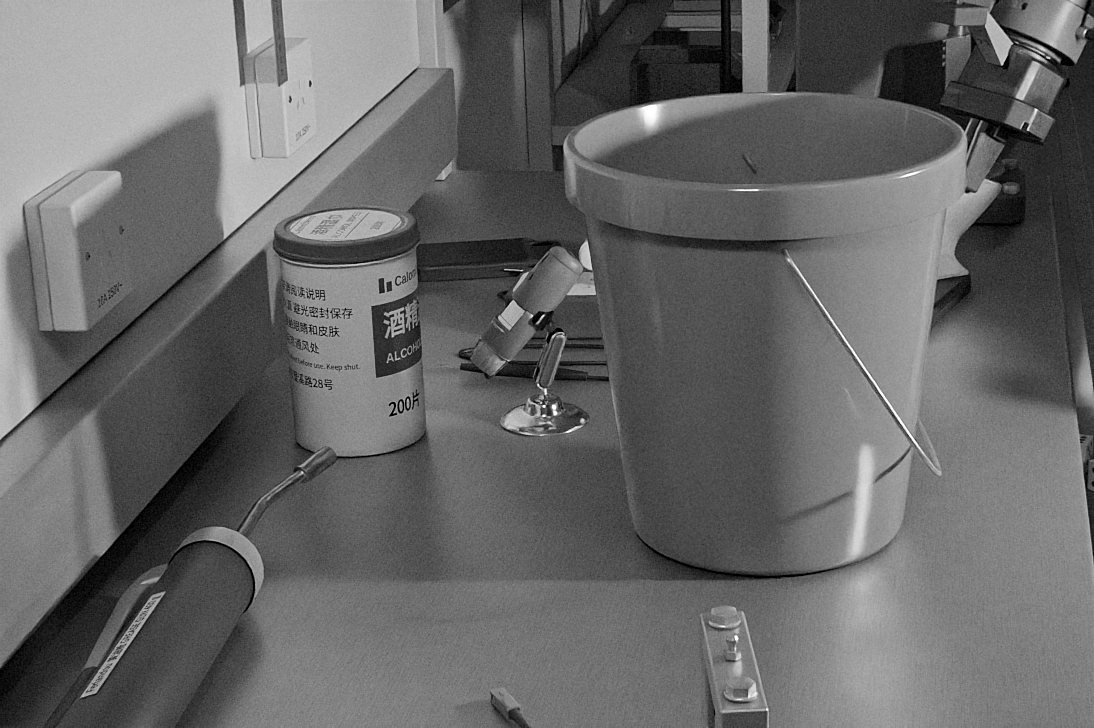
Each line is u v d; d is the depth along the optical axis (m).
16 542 1.316
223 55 1.775
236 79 1.808
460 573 1.478
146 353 1.536
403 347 1.672
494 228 2.264
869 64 2.198
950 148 1.391
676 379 1.407
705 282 1.365
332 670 1.352
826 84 2.213
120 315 1.571
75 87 1.482
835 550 1.448
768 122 1.564
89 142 1.508
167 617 1.305
